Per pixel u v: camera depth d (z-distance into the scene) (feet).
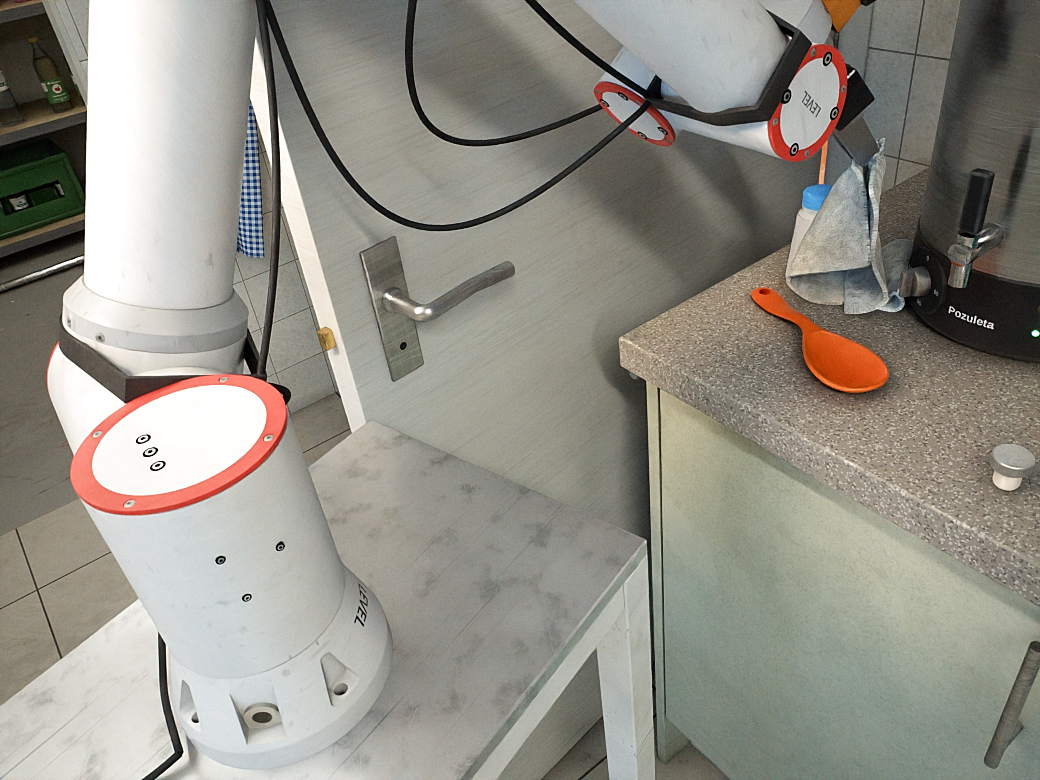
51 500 7.323
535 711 1.853
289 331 7.582
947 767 2.778
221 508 1.385
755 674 3.512
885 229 3.418
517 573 2.048
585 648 1.981
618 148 3.212
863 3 2.314
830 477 2.428
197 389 1.611
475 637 1.907
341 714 1.715
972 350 2.693
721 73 1.750
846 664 2.976
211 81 1.561
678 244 3.749
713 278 4.076
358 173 2.425
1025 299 2.472
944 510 2.157
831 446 2.402
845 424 2.472
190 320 1.715
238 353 1.853
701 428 3.054
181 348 1.708
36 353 9.509
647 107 2.071
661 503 3.537
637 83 2.107
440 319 2.871
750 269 3.279
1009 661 2.360
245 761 1.688
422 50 2.428
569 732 4.775
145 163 1.571
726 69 1.744
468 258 2.860
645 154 3.344
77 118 11.294
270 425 1.488
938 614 2.503
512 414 3.344
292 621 1.592
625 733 2.480
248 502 1.417
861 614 2.789
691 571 3.564
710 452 3.075
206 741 1.689
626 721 2.436
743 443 2.895
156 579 1.446
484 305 3.000
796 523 2.854
